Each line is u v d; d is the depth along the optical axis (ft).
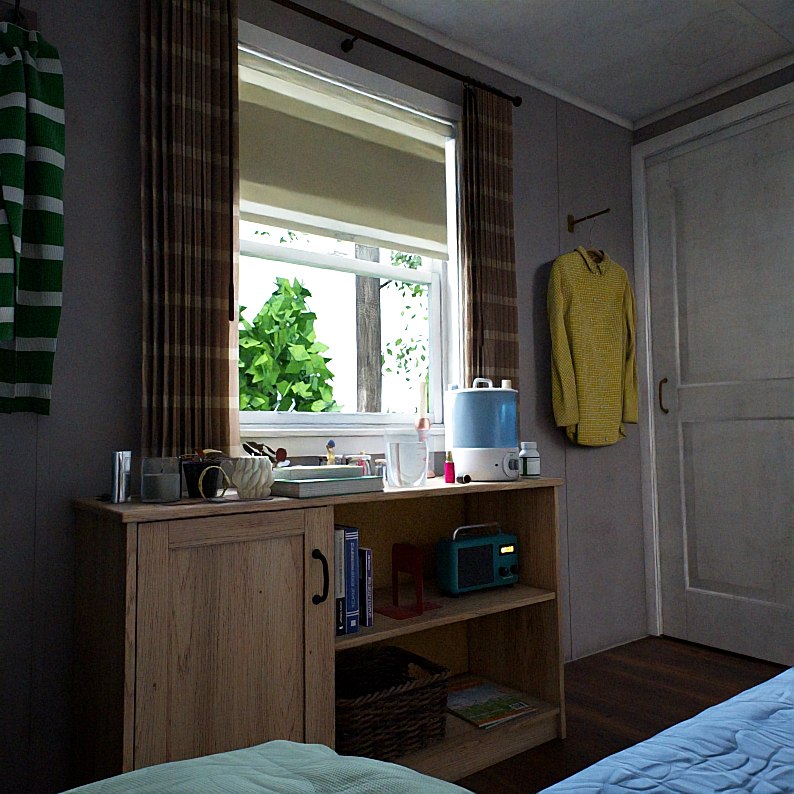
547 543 6.398
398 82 7.080
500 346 7.430
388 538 6.666
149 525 4.080
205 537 4.285
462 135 7.246
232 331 5.531
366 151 6.940
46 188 4.726
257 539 4.500
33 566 4.838
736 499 8.502
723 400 8.651
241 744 4.387
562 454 8.436
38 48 4.740
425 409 6.692
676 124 9.213
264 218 6.156
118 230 5.316
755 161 8.450
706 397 8.827
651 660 8.334
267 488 4.793
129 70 5.440
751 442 8.374
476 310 7.317
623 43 7.790
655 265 9.449
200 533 4.267
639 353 9.504
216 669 4.312
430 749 5.435
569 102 8.848
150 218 5.286
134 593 4.008
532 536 6.545
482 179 7.441
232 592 4.402
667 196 9.336
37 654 4.818
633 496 9.298
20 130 4.593
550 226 8.530
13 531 4.775
